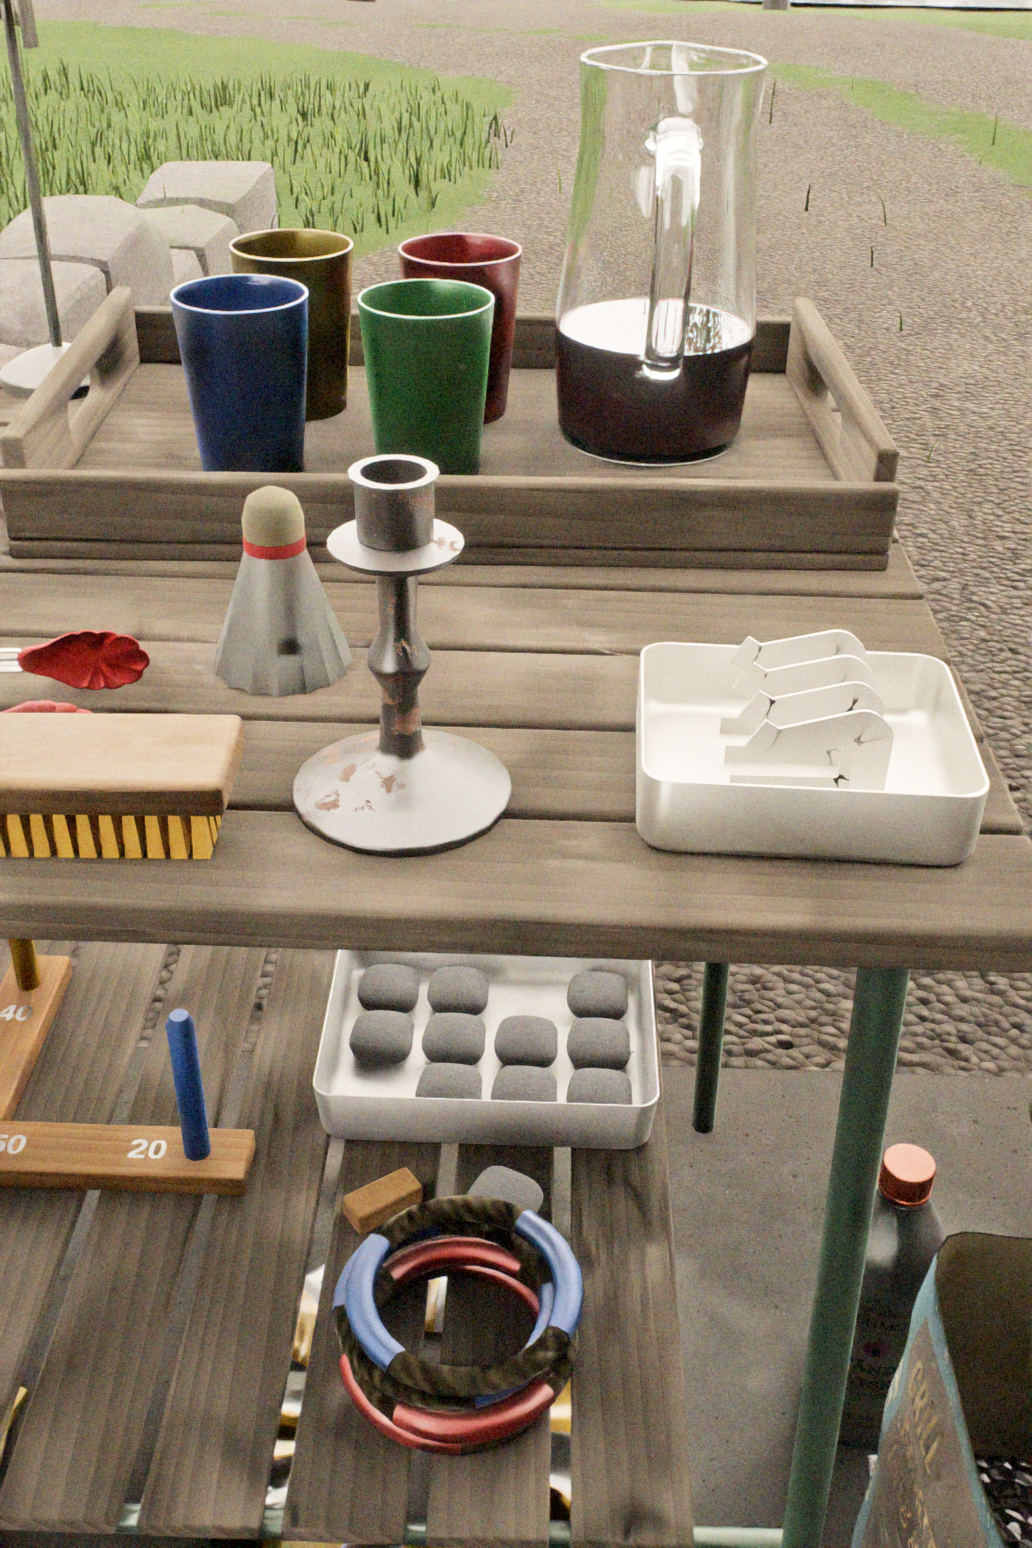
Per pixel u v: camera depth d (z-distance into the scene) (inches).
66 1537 43.16
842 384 33.89
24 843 22.52
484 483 30.36
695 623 29.34
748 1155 55.68
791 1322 49.66
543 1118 41.21
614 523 30.80
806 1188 54.41
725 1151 55.82
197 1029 45.82
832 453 34.65
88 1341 36.66
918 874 22.69
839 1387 29.69
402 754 23.43
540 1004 46.80
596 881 22.40
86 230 107.72
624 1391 35.78
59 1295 50.01
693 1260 51.67
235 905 21.80
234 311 33.73
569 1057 44.16
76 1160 40.49
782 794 22.16
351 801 23.20
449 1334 37.00
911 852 22.58
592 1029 44.37
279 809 24.07
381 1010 45.12
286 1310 37.50
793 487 30.45
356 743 24.39
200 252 130.90
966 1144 56.30
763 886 22.37
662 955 21.98
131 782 21.74
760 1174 54.92
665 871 22.64
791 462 35.35
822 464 35.28
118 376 38.00
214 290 33.35
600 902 21.99
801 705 23.29
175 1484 33.63
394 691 22.84
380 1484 33.72
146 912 21.84
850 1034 25.51
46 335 90.58
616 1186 40.99
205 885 22.16
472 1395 33.15
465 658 28.01
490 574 30.99
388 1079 43.99
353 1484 33.71
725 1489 44.76
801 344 38.37
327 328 35.80
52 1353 36.36
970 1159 55.68
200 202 144.20
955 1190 54.44
